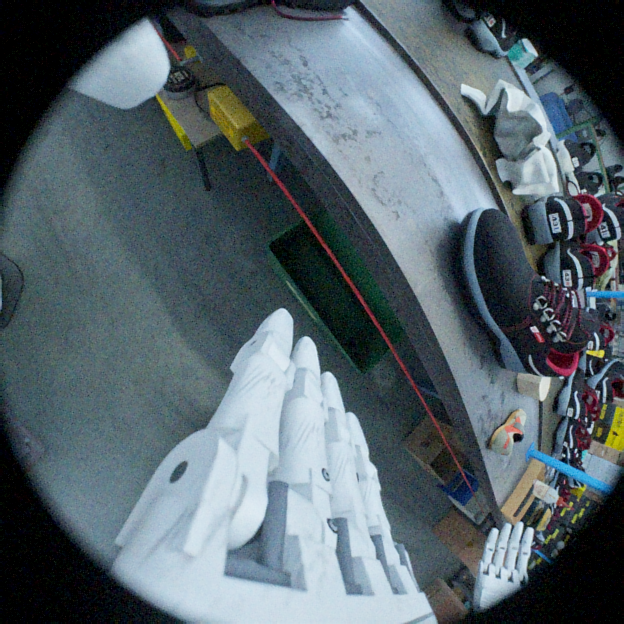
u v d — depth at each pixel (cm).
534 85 171.9
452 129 25.3
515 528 19.0
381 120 20.6
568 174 56.0
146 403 73.4
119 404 68.6
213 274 82.6
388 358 112.4
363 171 19.9
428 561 168.3
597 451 157.4
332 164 18.8
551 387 48.4
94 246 62.5
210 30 12.8
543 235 29.9
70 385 59.3
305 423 5.4
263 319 90.4
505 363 28.4
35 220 49.5
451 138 25.1
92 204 60.1
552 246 37.9
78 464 58.3
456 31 28.5
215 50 15.0
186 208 76.4
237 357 6.0
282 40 15.6
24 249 48.5
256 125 22.2
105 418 65.6
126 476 67.6
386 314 86.5
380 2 20.2
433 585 184.4
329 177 20.4
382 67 20.5
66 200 54.7
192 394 80.9
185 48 36.4
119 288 68.3
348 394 105.5
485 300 22.5
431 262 23.3
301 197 92.9
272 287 91.0
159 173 70.2
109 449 65.3
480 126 28.7
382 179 20.7
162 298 75.6
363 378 107.9
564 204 24.4
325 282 98.0
